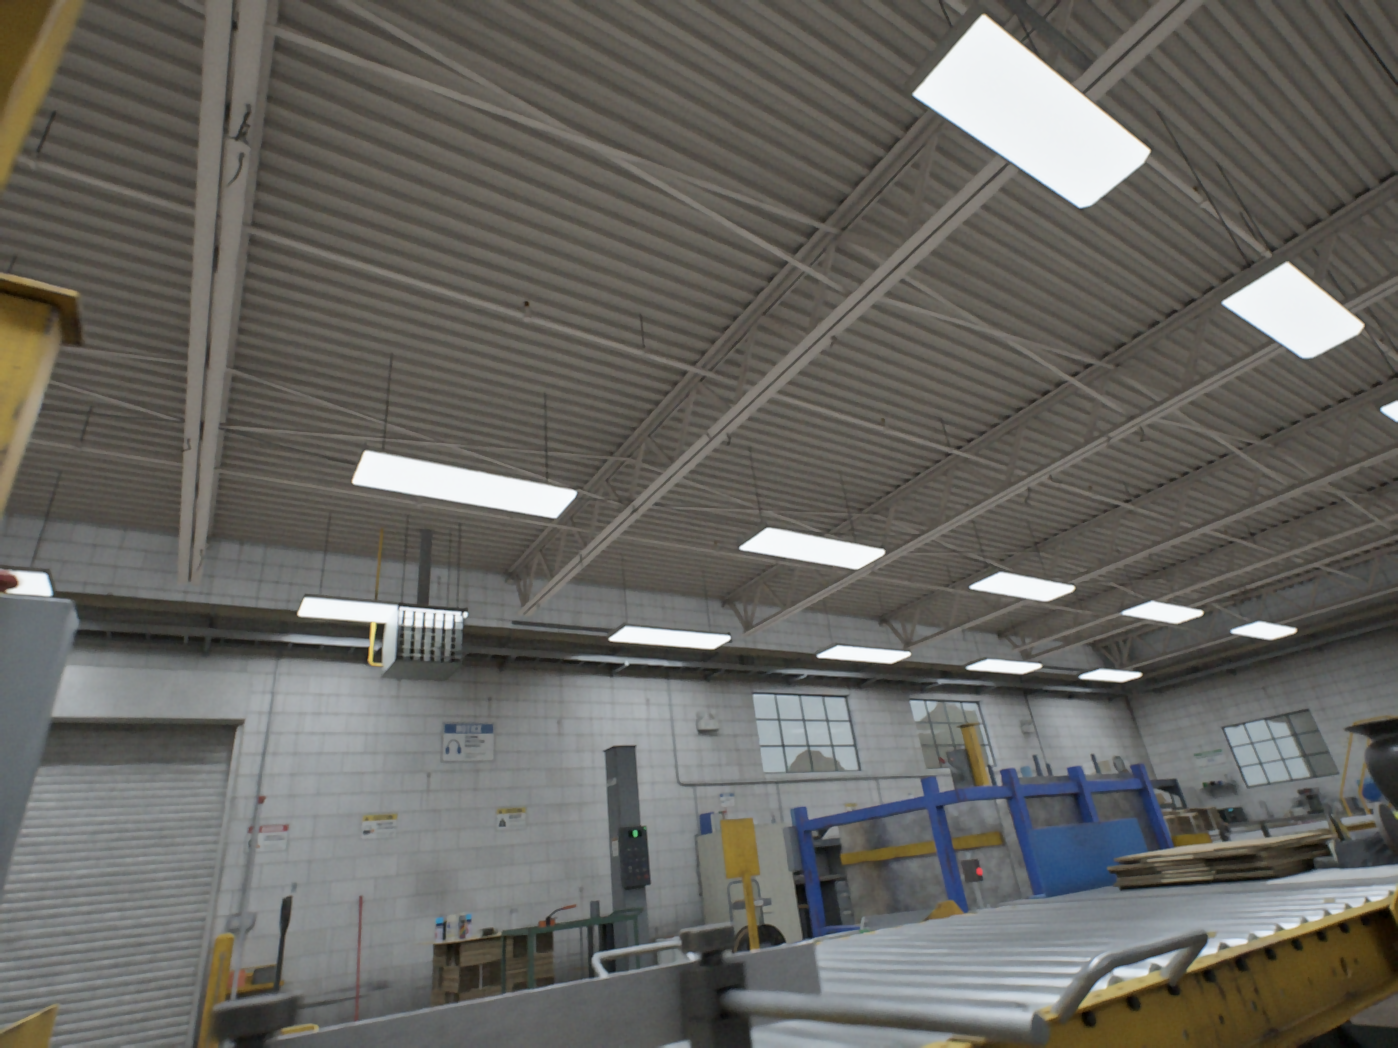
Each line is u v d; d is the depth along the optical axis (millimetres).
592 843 8694
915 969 909
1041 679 15132
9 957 5779
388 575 8751
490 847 8070
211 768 7010
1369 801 12715
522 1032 433
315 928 6938
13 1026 637
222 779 7021
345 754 7697
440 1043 410
